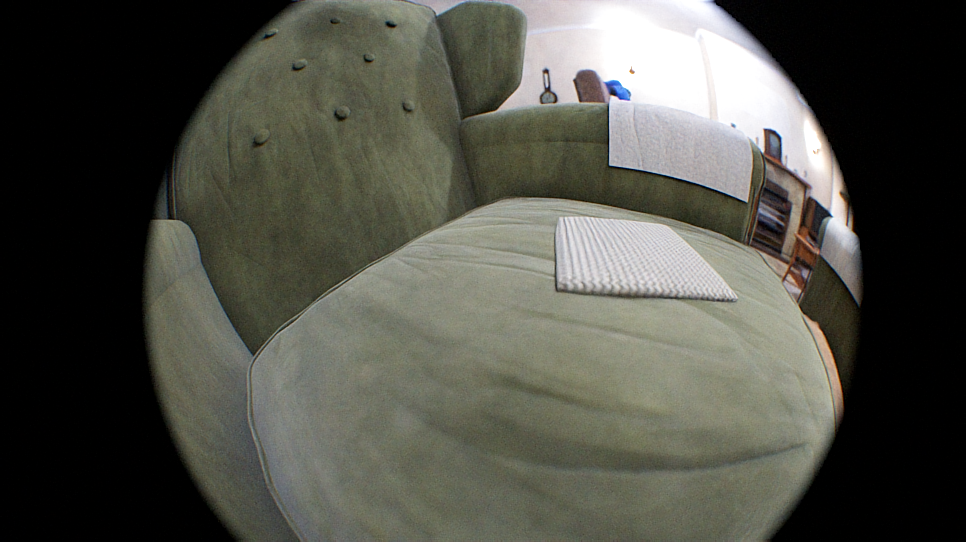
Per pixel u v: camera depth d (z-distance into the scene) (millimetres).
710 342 83
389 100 244
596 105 267
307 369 93
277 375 89
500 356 97
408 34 198
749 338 76
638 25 769
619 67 1396
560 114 295
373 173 269
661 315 107
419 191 350
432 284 156
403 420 73
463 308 131
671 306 112
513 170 401
